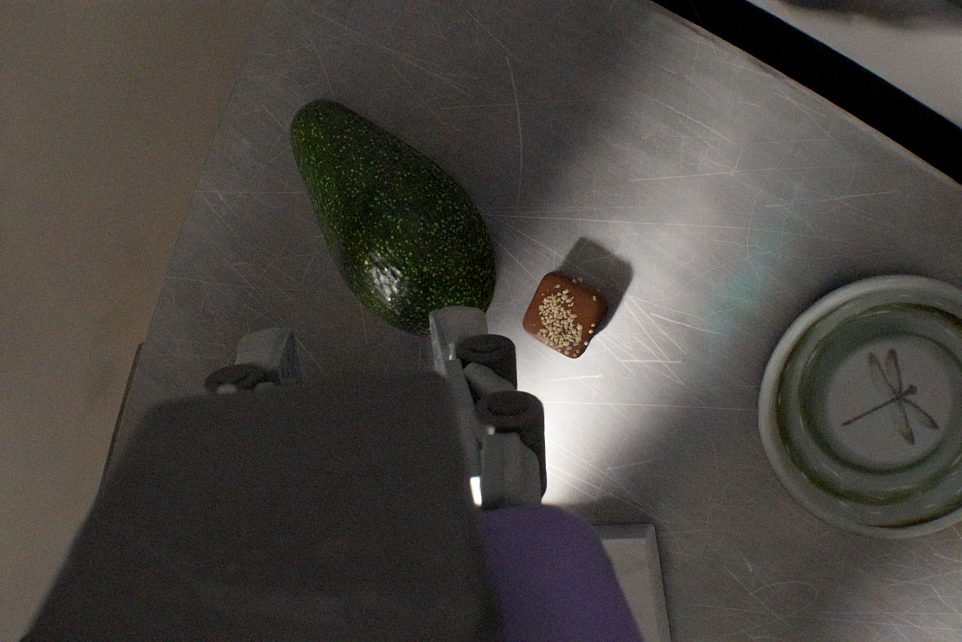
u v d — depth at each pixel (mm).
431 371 70
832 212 248
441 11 284
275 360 152
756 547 280
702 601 292
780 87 246
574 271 286
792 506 272
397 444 57
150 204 925
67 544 1172
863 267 248
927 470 242
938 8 149
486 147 289
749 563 282
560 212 283
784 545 276
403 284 280
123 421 395
